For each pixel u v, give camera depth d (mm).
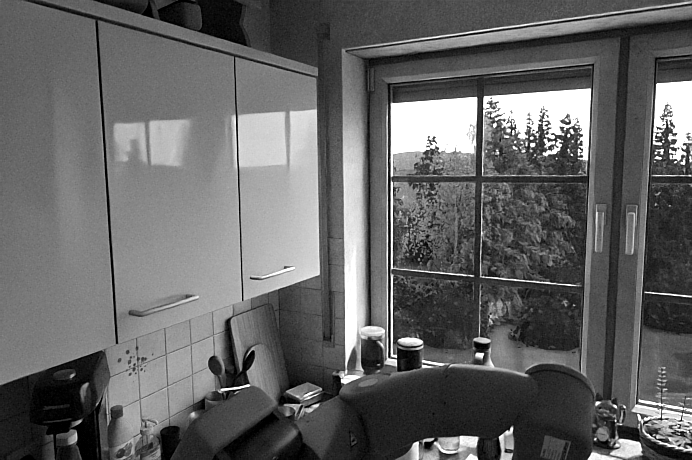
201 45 1252
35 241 923
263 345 1944
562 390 618
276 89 1510
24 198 903
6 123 872
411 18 1718
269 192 1504
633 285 1649
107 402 1441
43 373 1164
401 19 1735
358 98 1977
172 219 1194
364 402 732
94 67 1006
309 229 1698
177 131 1194
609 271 1696
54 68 938
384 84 2001
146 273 1137
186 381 1695
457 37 1672
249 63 1401
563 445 597
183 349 1677
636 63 1581
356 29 1819
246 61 1390
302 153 1642
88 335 1022
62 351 977
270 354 1966
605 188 1659
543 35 1657
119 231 1073
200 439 542
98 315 1039
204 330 1756
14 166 886
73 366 1201
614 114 1624
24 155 900
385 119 2017
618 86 1628
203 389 1765
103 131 1034
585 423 598
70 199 977
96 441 1230
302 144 1639
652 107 1593
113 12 1032
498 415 628
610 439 1622
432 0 1678
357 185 2003
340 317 1978
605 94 1631
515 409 622
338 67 1870
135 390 1521
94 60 1006
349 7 1824
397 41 1749
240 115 1379
